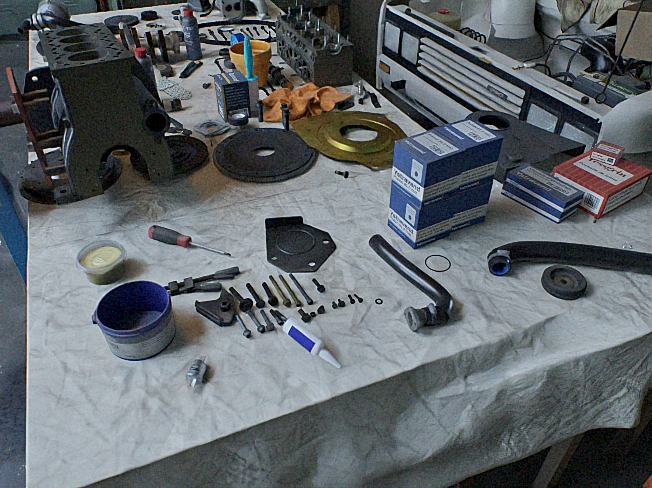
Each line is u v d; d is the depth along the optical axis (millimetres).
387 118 1709
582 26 2652
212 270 1158
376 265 1171
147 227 1272
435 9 2789
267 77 1887
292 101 1699
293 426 910
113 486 820
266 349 992
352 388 923
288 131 1600
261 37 2288
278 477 943
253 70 1820
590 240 1238
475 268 1164
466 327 1034
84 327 1033
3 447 1686
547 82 1983
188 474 867
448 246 1221
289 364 966
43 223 1285
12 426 1742
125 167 1481
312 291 1109
